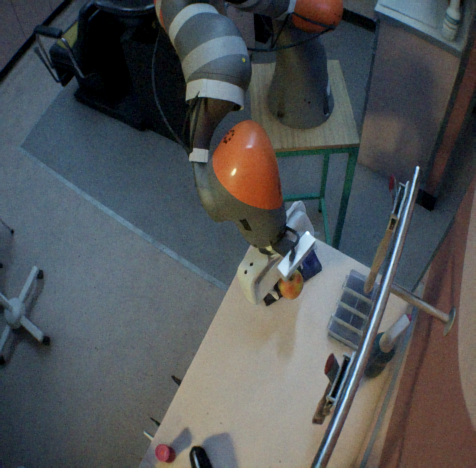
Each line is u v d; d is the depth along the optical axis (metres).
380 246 0.804
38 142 2.614
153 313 1.975
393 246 0.616
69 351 1.912
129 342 1.916
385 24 1.526
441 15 1.490
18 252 2.211
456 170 2.194
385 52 1.632
